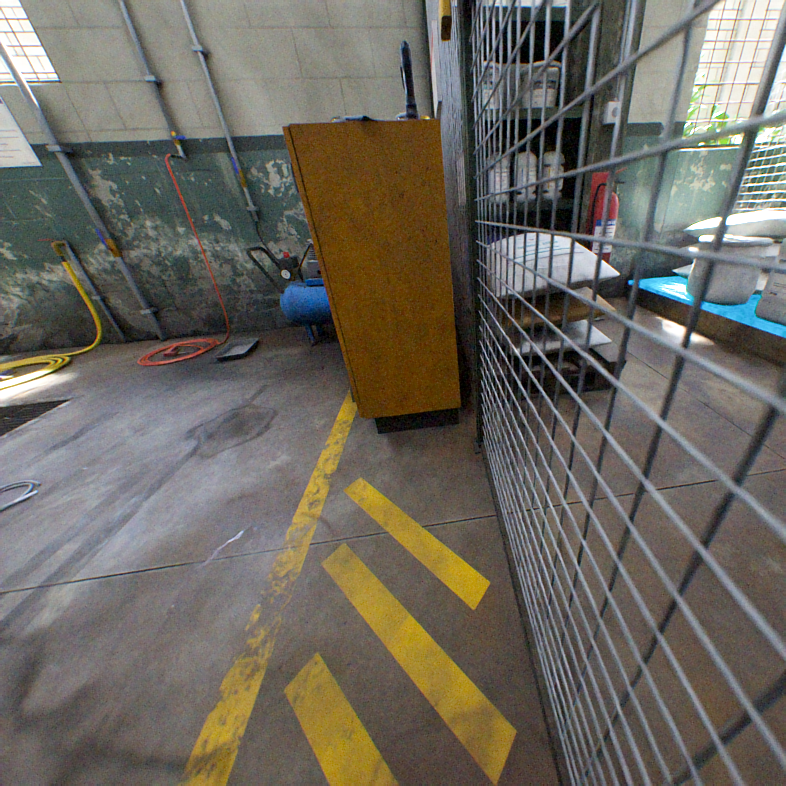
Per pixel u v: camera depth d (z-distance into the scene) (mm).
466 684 489
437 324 898
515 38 1457
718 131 102
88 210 1691
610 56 1382
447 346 935
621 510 190
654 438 156
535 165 1604
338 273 798
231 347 1872
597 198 1585
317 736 448
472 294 736
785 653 99
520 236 1330
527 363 1181
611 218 1571
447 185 1328
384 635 552
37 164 1616
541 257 1050
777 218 1538
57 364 1748
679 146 118
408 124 677
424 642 540
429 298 860
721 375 110
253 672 516
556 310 1073
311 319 1750
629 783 214
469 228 668
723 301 1614
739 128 95
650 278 2300
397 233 773
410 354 931
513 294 401
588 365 1147
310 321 1764
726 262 106
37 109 1494
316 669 515
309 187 705
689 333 128
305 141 666
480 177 544
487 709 463
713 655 128
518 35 286
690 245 2085
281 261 1668
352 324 864
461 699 474
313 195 713
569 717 348
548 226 2048
